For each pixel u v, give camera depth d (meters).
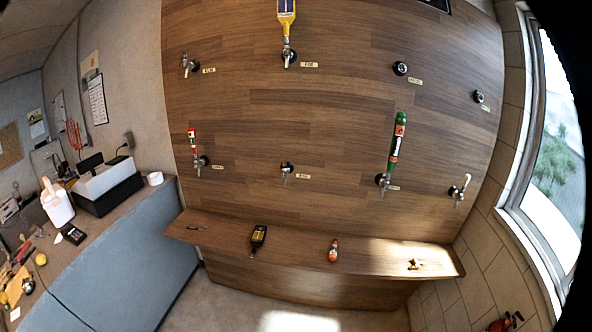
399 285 0.951
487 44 0.231
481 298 0.411
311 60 0.552
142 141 1.095
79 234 0.566
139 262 0.891
